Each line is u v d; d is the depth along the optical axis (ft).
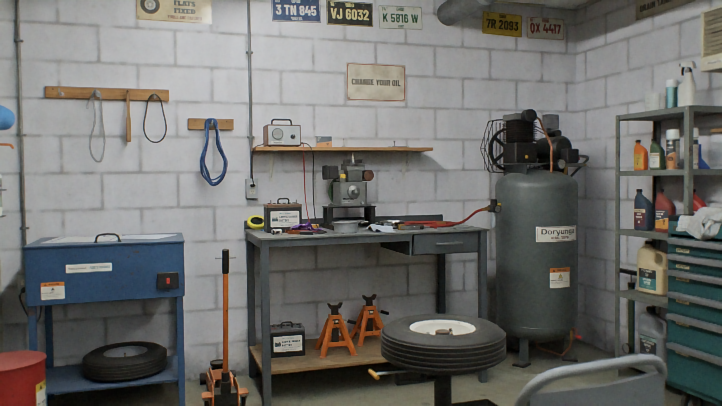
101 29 11.137
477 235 11.356
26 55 10.781
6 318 10.805
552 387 11.166
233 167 11.925
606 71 13.262
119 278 9.778
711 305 8.796
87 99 11.100
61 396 10.990
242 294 12.049
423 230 11.164
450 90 13.283
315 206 12.445
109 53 11.189
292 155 12.271
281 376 11.963
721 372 8.790
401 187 13.003
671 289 9.688
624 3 12.706
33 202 10.882
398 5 12.864
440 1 13.151
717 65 9.632
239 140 11.945
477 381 11.540
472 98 13.450
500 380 11.581
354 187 11.634
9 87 10.715
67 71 10.987
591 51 13.710
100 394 11.070
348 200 11.641
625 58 12.712
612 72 13.087
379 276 12.910
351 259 12.711
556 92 14.097
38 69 10.845
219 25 11.767
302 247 12.388
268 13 12.045
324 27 12.395
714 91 10.685
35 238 10.908
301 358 11.042
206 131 11.350
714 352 8.895
